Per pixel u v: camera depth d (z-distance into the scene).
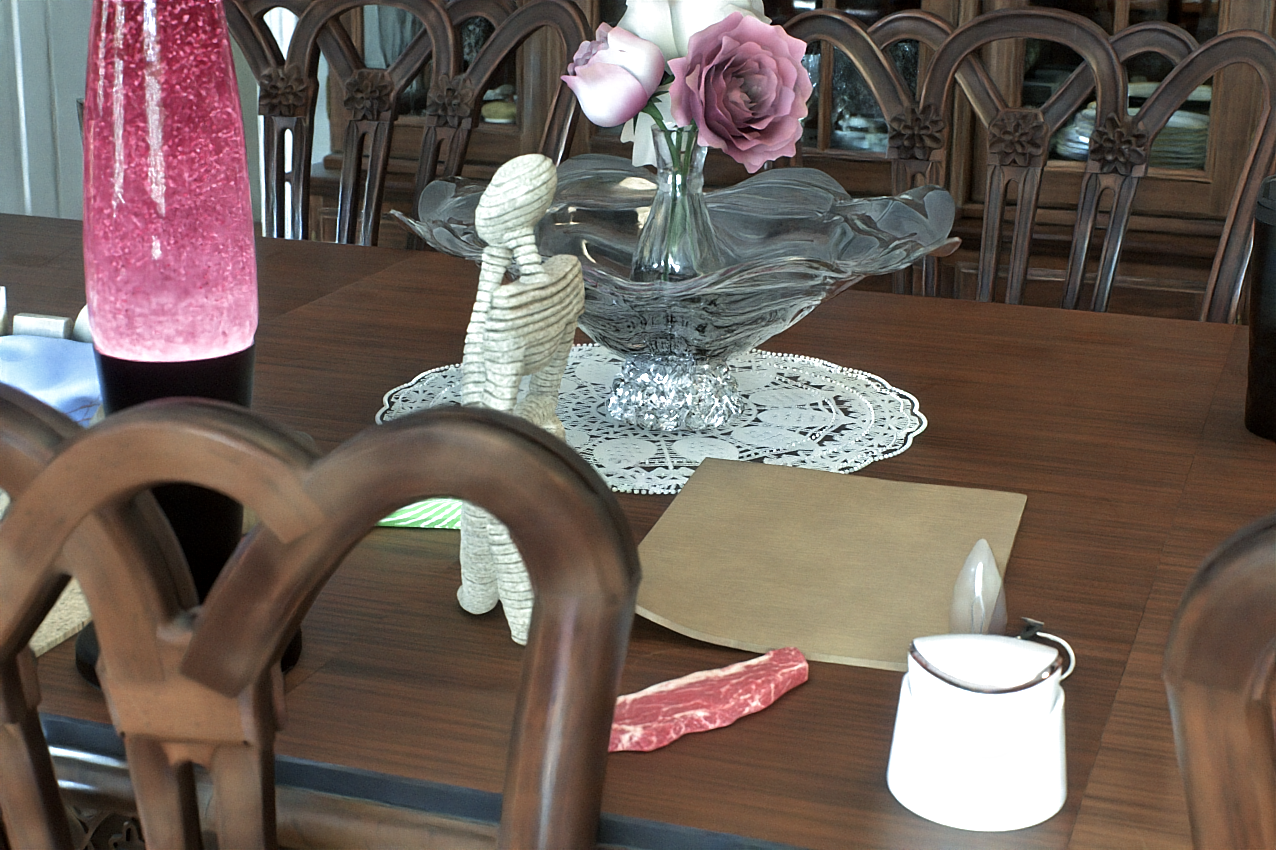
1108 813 0.913
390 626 1.107
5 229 2.097
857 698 1.027
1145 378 1.615
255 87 6.024
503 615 1.124
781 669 1.037
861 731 0.990
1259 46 1.979
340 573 1.181
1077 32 2.062
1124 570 1.206
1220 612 0.642
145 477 0.706
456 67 2.268
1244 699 0.655
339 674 1.045
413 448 0.691
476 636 1.095
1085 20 2.068
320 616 1.119
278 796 0.957
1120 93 2.037
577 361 1.636
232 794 0.800
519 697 0.759
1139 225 2.900
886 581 1.171
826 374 1.605
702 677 1.023
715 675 1.028
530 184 1.014
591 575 0.722
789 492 1.316
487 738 0.976
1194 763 0.681
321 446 1.412
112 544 0.727
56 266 1.937
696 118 1.352
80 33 4.618
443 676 1.045
